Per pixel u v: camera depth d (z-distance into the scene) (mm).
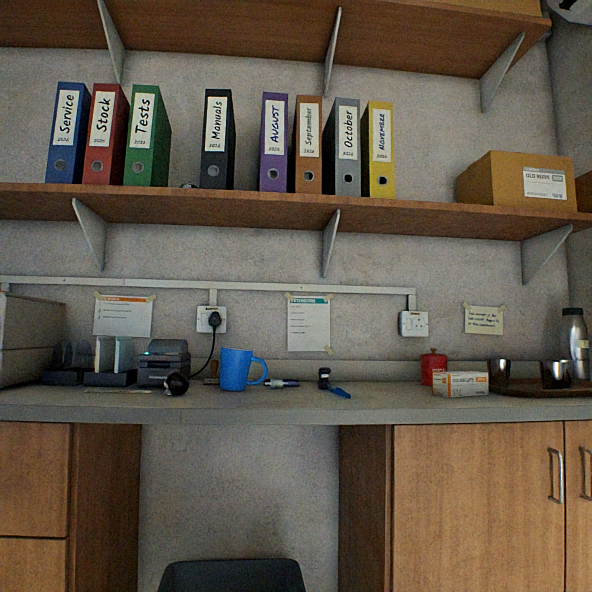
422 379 1191
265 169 1061
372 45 1307
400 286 1345
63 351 1071
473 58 1348
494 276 1385
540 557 806
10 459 723
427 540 786
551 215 1119
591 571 813
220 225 1284
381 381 1281
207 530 1196
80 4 1127
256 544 1206
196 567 1017
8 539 706
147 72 1340
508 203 1145
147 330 1236
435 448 809
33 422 736
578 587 807
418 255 1364
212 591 1010
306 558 1216
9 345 894
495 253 1395
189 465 1213
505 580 793
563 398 929
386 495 808
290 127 1369
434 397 943
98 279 1228
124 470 1040
